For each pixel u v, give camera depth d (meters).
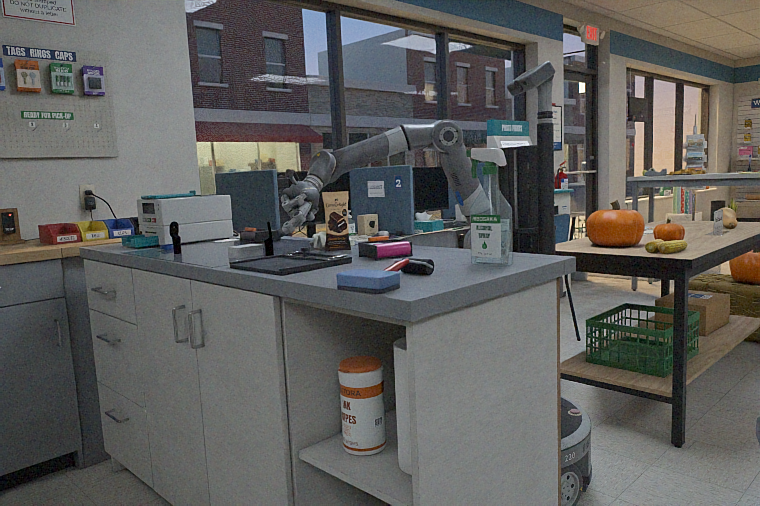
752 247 2.914
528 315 1.358
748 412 2.633
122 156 2.994
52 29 2.738
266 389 1.423
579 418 2.031
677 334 2.281
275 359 1.378
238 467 1.571
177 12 3.150
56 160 2.783
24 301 2.189
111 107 2.924
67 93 2.775
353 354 1.528
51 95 2.734
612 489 2.062
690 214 7.388
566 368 2.664
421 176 4.209
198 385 1.679
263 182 2.948
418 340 1.092
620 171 7.102
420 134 1.857
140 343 1.941
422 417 1.114
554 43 5.862
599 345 2.818
